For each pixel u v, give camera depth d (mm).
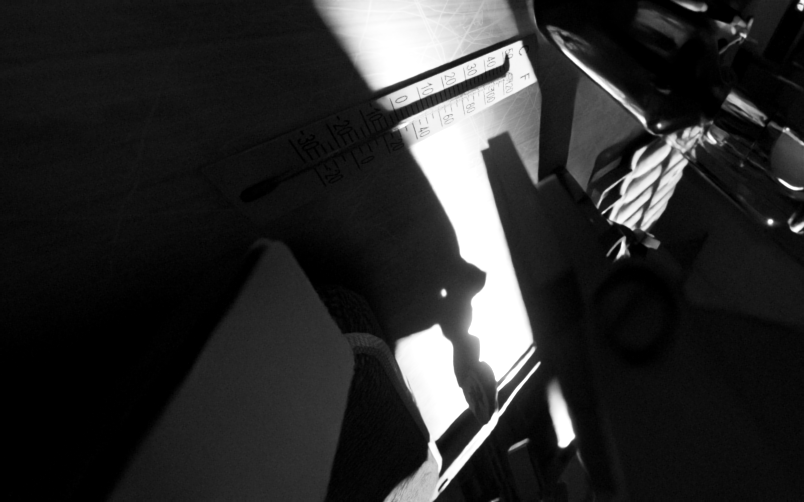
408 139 132
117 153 75
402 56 115
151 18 69
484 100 154
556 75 190
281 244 50
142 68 72
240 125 89
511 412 4703
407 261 169
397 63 115
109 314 87
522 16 148
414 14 111
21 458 77
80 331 85
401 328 193
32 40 60
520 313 346
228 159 90
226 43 80
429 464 229
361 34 101
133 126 75
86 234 77
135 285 89
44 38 61
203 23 75
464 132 156
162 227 87
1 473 75
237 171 93
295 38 89
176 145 82
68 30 62
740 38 457
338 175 117
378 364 130
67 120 67
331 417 51
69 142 69
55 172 69
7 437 81
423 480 225
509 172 50
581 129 248
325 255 130
